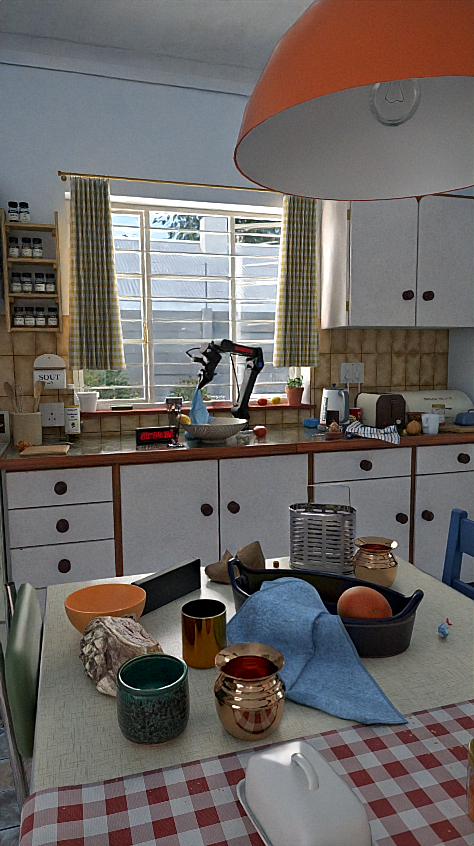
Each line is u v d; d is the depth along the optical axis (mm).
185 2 2314
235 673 862
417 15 497
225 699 779
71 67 2678
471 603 1221
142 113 2807
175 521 2486
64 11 2366
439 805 668
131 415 2946
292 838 569
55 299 2699
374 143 823
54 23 2449
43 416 2784
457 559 1410
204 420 2733
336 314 3009
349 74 505
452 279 3055
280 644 1022
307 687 907
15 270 2714
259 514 2600
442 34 488
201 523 2522
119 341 2822
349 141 821
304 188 832
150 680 851
